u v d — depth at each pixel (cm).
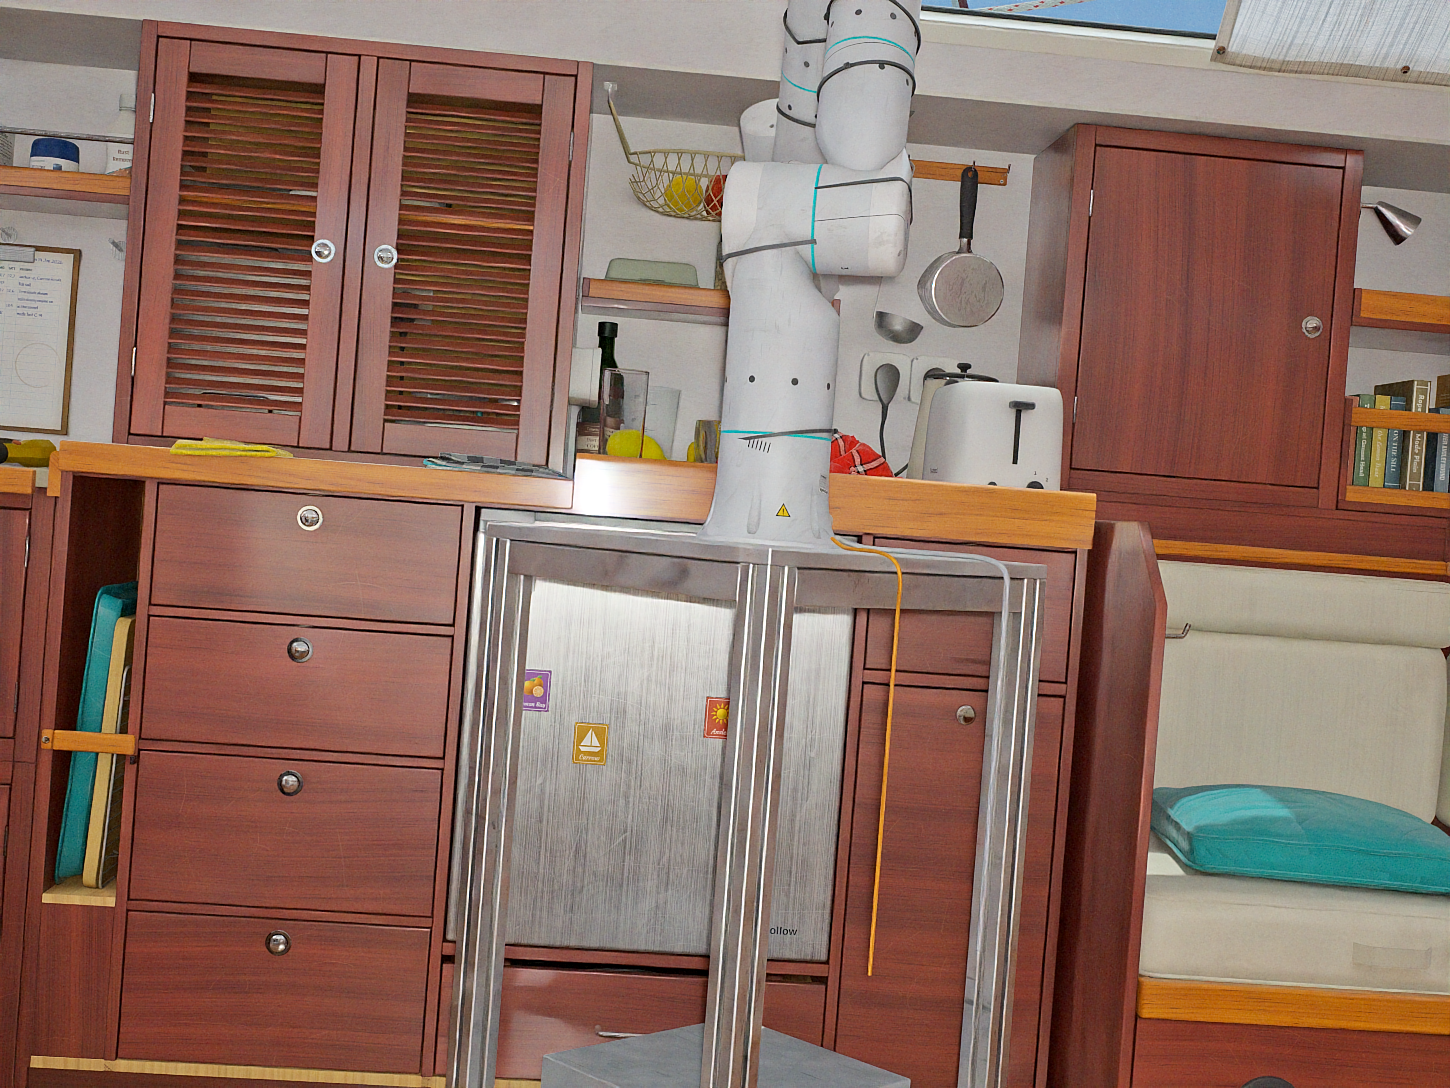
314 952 235.6
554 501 235.1
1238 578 270.4
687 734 237.4
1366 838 229.6
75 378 294.4
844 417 304.1
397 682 235.8
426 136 257.7
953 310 296.3
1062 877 243.1
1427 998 219.6
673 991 239.3
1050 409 249.1
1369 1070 219.8
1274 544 281.0
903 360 300.5
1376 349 311.0
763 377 195.0
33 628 238.0
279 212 256.2
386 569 235.4
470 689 235.1
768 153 249.4
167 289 254.7
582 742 235.9
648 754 237.1
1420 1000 219.4
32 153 282.0
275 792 234.8
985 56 267.2
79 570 238.6
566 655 236.0
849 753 240.5
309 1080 235.8
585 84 258.6
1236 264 280.2
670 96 283.3
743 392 196.1
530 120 258.1
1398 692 273.7
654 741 237.1
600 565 187.2
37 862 232.7
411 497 235.5
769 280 195.0
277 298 256.9
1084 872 237.9
